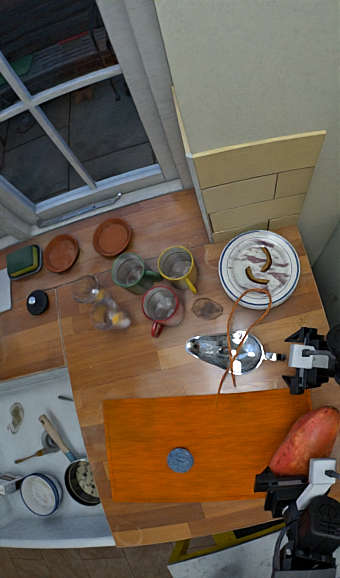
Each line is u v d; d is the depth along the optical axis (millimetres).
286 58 329
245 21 266
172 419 743
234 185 586
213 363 695
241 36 285
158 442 731
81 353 770
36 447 959
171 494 707
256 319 797
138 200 848
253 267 798
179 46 279
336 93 406
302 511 448
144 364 770
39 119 510
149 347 778
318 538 357
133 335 782
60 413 986
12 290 796
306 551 372
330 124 477
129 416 741
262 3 246
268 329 793
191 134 429
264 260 802
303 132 486
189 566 775
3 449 948
